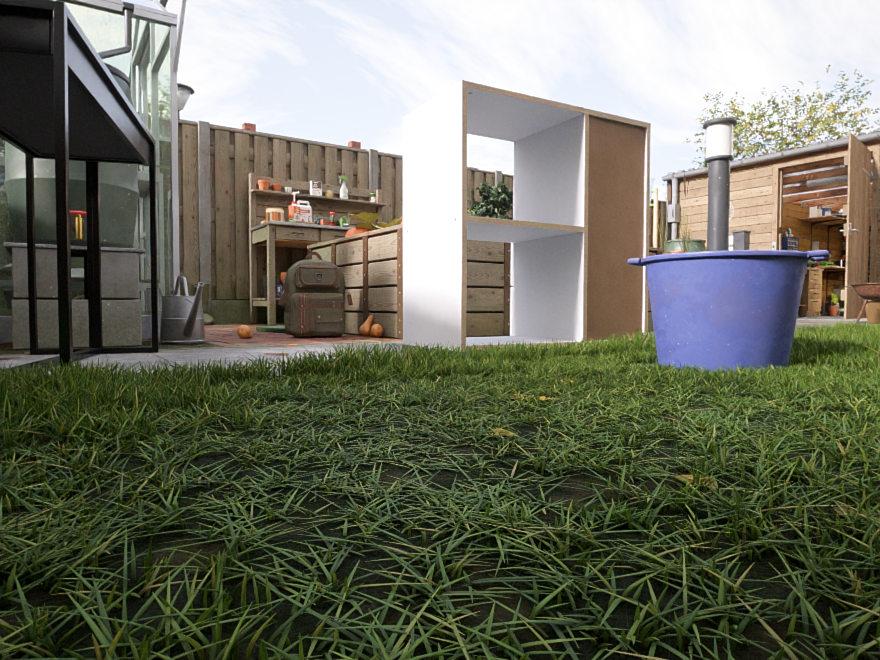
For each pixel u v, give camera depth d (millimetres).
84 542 374
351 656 265
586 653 277
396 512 450
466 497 492
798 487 499
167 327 2519
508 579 354
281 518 455
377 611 316
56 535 388
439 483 548
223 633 293
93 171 1988
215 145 5377
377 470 567
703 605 322
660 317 1562
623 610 317
